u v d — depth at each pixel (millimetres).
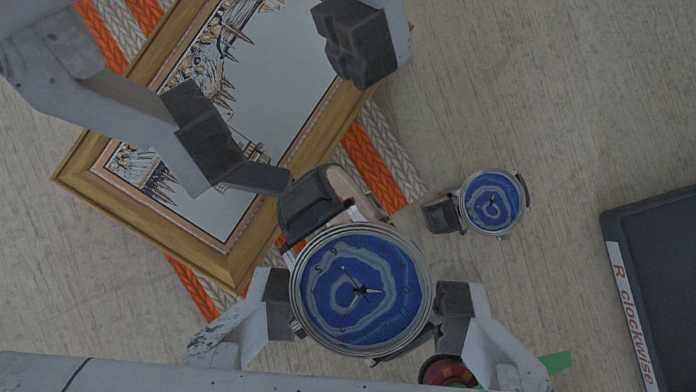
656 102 359
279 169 222
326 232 133
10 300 311
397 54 113
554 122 351
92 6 318
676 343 352
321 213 138
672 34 362
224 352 131
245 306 146
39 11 68
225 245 276
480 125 345
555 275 348
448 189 342
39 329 313
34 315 313
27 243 313
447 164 342
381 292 138
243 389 113
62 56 77
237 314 143
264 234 282
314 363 330
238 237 277
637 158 357
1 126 314
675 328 352
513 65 349
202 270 280
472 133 345
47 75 78
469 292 155
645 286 351
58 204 316
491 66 347
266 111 280
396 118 340
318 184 141
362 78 112
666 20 362
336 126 288
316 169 151
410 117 341
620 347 352
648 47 360
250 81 280
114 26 319
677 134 360
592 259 351
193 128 97
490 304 343
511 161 347
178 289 322
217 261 274
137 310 319
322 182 143
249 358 152
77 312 315
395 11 106
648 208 334
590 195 352
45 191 315
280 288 153
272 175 222
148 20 322
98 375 115
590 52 355
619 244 334
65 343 314
